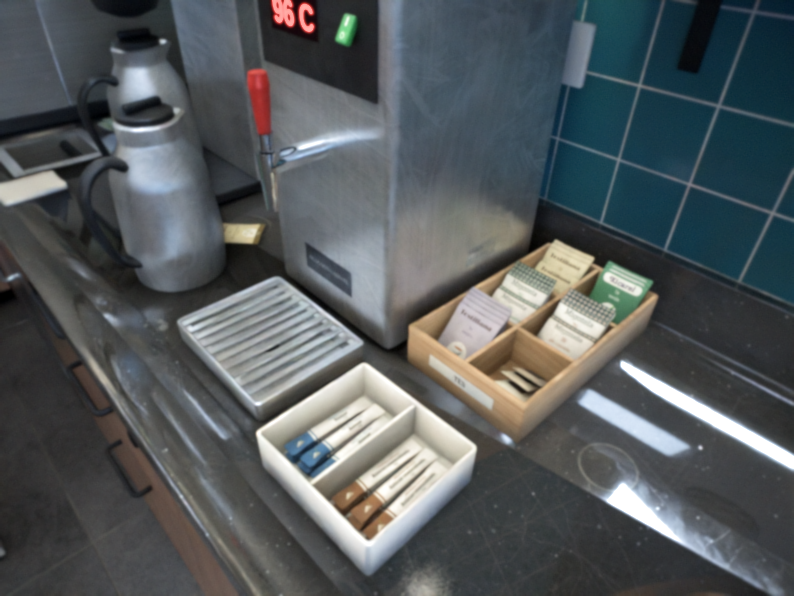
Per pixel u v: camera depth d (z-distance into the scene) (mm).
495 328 694
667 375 719
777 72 598
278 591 492
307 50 581
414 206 616
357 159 598
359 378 650
